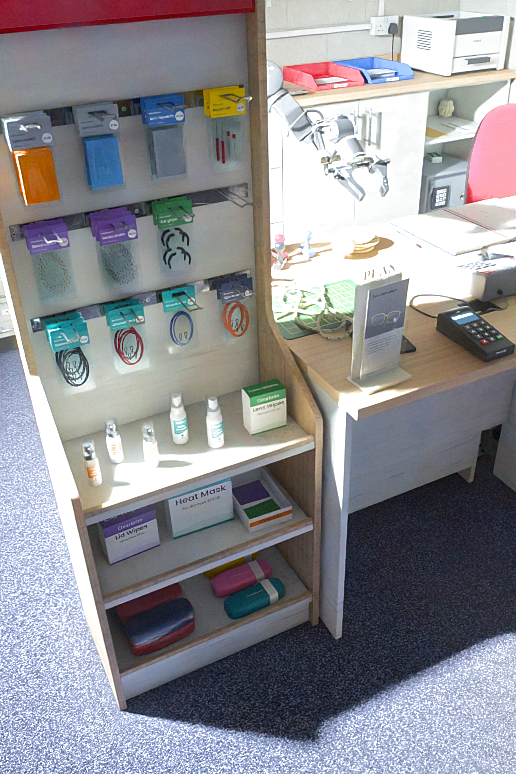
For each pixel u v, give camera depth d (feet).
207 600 5.921
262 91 4.403
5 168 4.081
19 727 5.391
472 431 7.098
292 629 6.088
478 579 6.488
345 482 5.063
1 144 4.010
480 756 5.102
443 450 7.129
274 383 5.096
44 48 3.875
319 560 5.712
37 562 6.818
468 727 5.292
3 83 3.867
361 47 12.000
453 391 6.666
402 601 6.304
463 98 12.872
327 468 5.216
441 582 6.472
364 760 5.106
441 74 11.393
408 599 6.321
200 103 4.400
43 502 7.537
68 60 3.959
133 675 5.377
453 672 5.688
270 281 5.109
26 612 6.316
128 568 5.148
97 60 4.027
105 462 4.921
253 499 5.710
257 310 5.346
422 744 5.193
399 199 11.925
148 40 4.099
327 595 5.884
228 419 5.309
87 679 5.730
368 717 5.386
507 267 5.778
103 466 4.884
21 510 7.441
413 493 7.492
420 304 5.787
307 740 5.247
